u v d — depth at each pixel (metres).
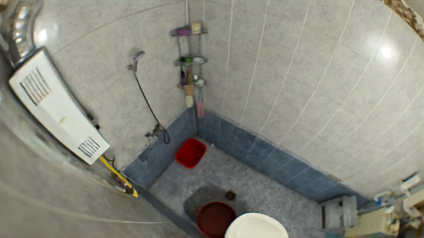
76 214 0.200
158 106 1.412
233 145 2.105
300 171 1.570
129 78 0.964
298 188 1.835
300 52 0.793
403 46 0.230
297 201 1.817
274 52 0.914
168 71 1.290
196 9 0.996
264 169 2.046
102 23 0.576
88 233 0.180
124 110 1.061
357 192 1.085
